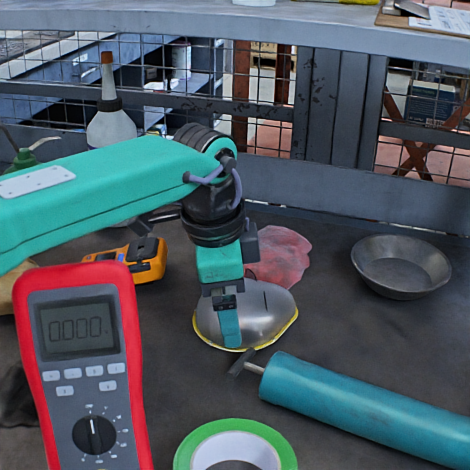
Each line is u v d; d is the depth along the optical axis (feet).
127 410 1.509
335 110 3.346
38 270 1.449
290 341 2.250
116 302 1.484
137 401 1.518
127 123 2.771
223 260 1.869
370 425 1.712
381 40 1.763
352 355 2.178
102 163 1.499
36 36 5.450
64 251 2.783
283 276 2.548
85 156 1.538
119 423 1.506
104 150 1.585
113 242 2.869
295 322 2.354
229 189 1.837
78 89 3.868
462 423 1.633
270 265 2.596
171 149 1.618
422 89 4.422
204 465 1.685
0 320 2.297
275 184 3.207
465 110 3.281
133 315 1.503
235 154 1.782
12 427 1.799
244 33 1.891
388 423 1.688
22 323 1.431
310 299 2.494
